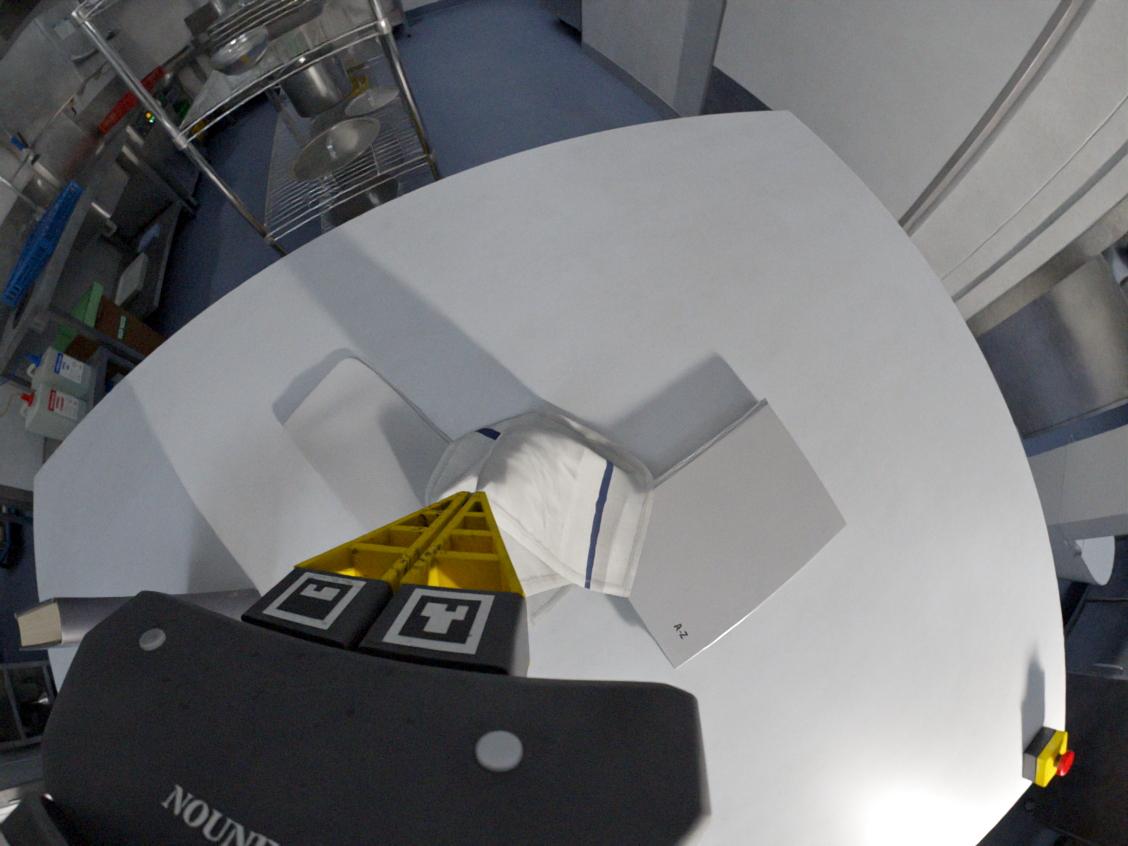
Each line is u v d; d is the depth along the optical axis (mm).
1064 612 844
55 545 374
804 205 432
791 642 305
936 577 302
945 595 294
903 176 688
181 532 367
